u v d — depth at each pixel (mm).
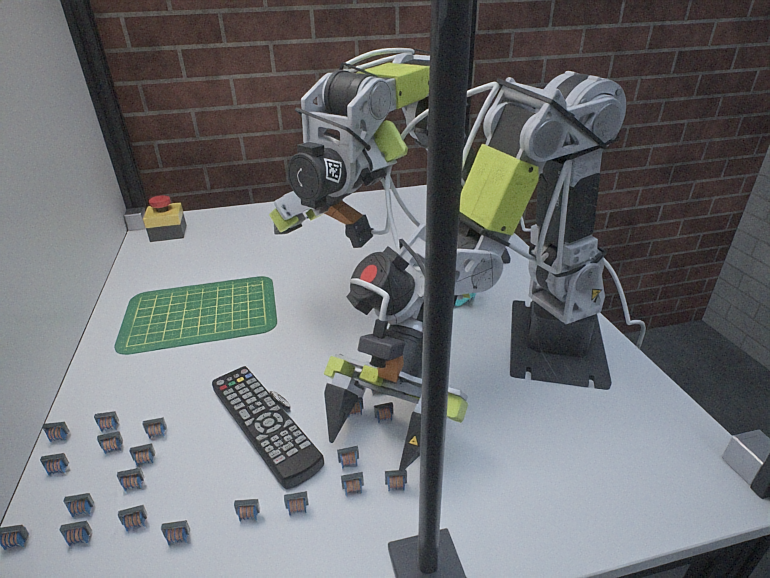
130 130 1330
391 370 537
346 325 789
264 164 1457
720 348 2102
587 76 527
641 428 601
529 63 1486
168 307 838
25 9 753
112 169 1059
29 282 644
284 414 605
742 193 1941
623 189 1800
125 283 911
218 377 663
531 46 1462
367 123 591
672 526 495
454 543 485
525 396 650
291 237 1056
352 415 628
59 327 709
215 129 1378
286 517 512
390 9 1326
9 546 492
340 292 870
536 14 1419
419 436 512
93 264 872
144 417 633
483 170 548
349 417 625
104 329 793
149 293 876
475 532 494
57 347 694
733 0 1533
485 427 607
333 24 1313
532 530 495
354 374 605
